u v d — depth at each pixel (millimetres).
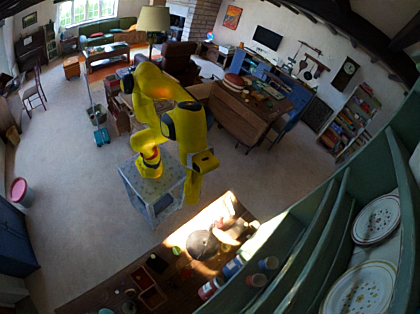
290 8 2216
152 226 1466
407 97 214
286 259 555
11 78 1264
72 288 958
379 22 477
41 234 1112
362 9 503
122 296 568
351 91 2597
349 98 2461
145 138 867
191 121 435
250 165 2451
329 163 3064
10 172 1249
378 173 356
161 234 1601
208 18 3753
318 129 3567
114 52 2974
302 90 3144
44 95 2035
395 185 315
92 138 2023
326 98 3099
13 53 1571
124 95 1560
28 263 728
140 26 1355
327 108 3132
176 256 768
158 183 1145
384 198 327
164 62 2324
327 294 247
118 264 1292
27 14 1240
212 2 3339
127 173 1122
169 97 631
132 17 4072
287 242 607
